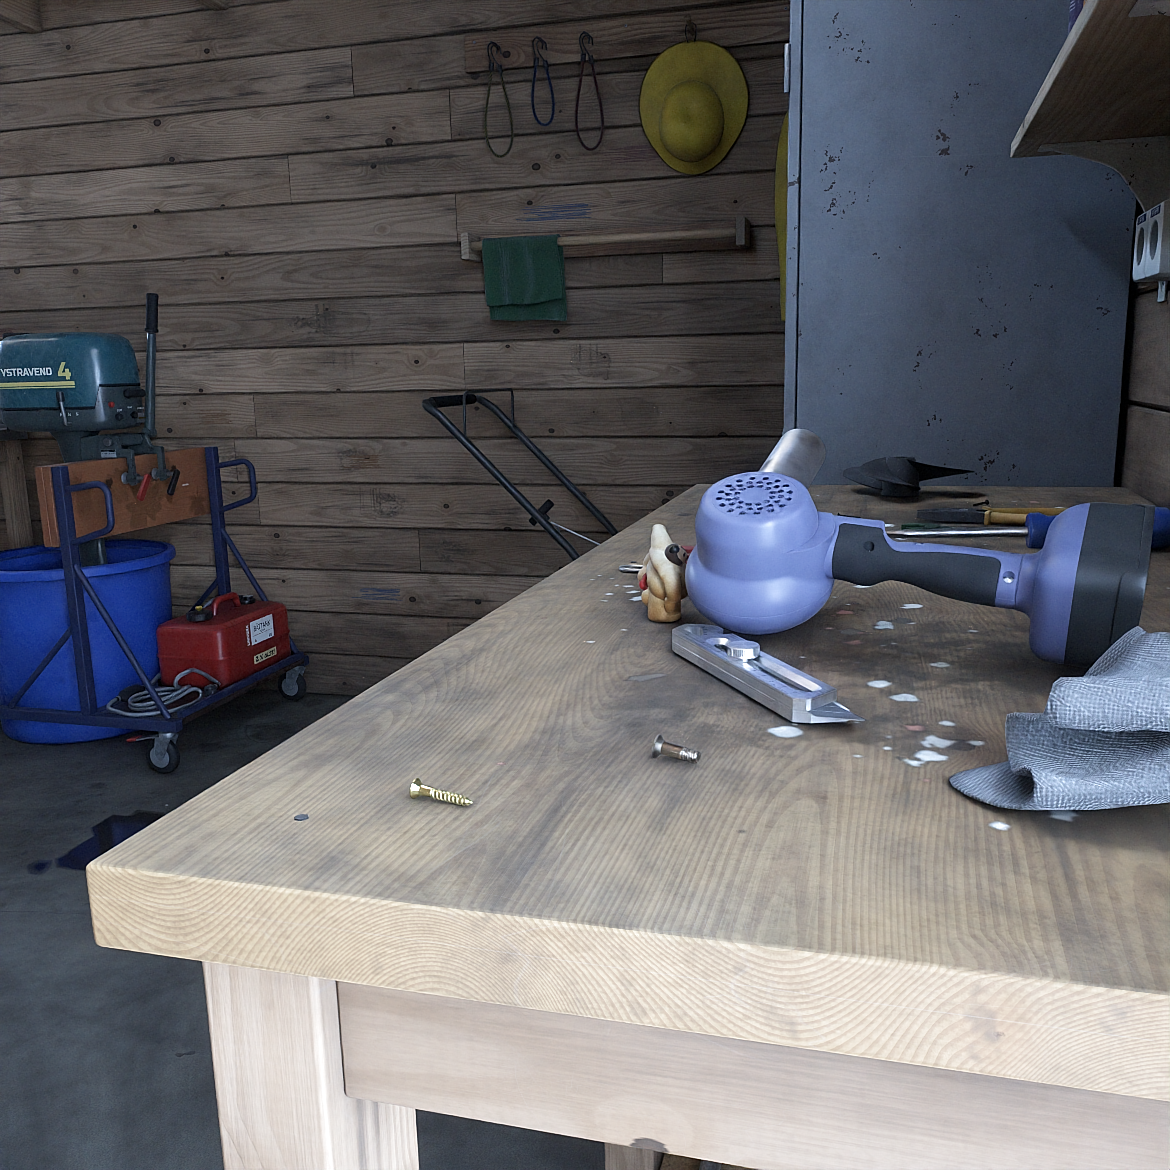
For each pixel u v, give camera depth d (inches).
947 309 56.82
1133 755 15.93
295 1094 15.60
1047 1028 11.46
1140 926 12.41
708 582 24.67
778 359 115.79
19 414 119.38
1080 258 54.67
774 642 25.32
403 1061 15.57
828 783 16.81
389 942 13.50
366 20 120.22
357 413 130.26
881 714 20.02
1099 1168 13.10
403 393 128.15
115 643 122.69
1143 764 15.34
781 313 112.15
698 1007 12.52
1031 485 57.48
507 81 117.56
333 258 127.05
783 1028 12.28
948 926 12.50
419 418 128.24
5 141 135.56
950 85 54.65
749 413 117.77
